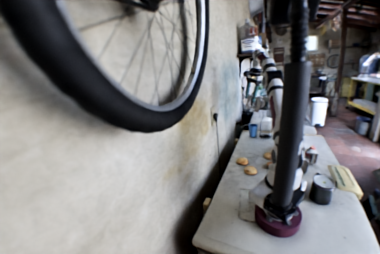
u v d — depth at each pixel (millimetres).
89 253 321
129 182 426
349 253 402
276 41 5894
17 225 208
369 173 1750
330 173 750
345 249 417
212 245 520
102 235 353
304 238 485
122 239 408
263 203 439
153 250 534
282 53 5932
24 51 126
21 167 218
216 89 1049
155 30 480
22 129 218
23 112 218
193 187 812
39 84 235
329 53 5224
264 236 521
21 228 213
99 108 198
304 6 246
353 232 458
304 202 622
